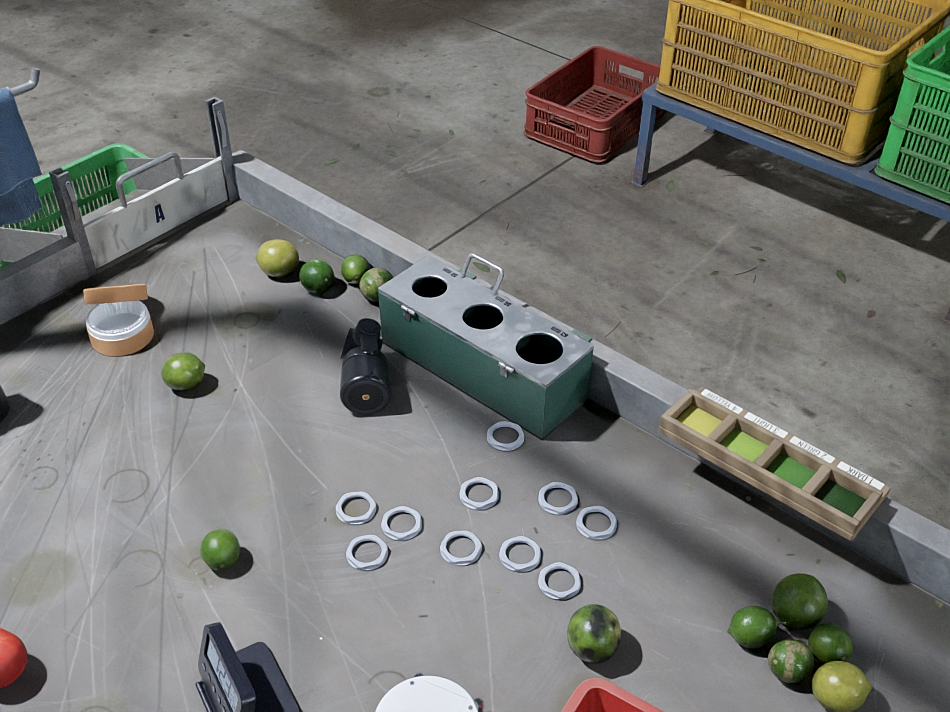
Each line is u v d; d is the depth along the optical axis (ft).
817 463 4.243
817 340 8.854
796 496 4.130
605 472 4.625
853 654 3.970
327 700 3.814
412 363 5.130
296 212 5.816
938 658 3.961
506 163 10.829
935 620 4.082
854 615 4.096
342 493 4.526
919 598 4.155
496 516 4.441
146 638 3.996
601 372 4.804
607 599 4.141
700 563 4.272
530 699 3.823
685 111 9.724
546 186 10.524
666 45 9.544
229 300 5.471
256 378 5.044
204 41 12.777
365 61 12.434
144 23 13.122
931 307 9.185
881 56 8.325
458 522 4.416
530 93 10.946
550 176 10.658
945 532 4.104
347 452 4.700
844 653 3.842
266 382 5.024
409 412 4.886
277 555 4.284
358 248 5.594
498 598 4.141
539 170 10.737
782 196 10.428
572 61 11.381
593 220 10.101
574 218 10.123
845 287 9.380
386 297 5.002
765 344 8.812
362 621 4.059
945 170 8.423
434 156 10.916
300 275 5.454
